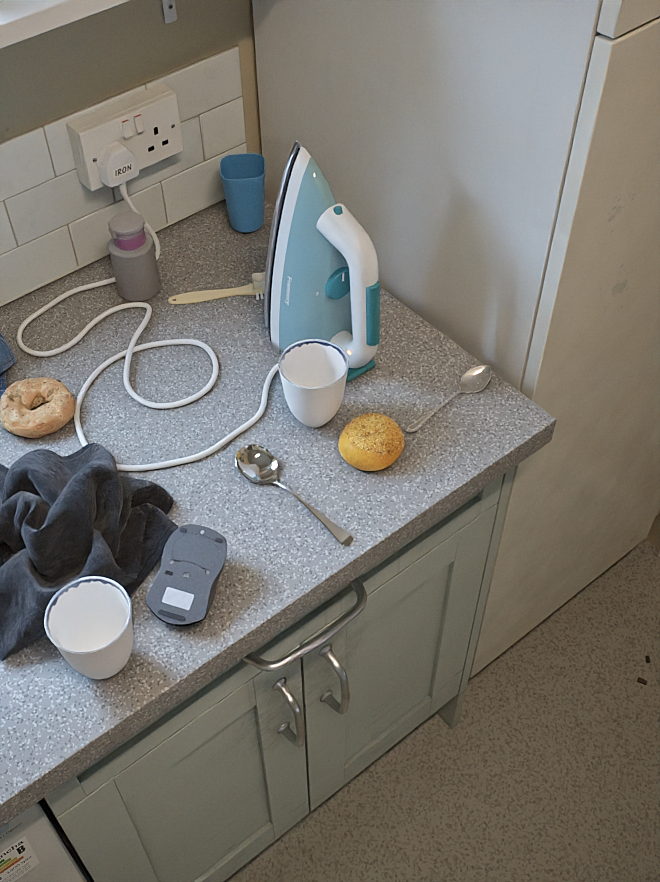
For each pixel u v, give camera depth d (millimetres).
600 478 1504
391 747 1763
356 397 1152
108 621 932
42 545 957
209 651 934
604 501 1586
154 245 1382
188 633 949
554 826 1650
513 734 1765
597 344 1192
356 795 1708
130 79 1232
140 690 911
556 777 1707
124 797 1088
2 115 1153
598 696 1804
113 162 1208
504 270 1096
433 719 1795
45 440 1137
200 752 1163
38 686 921
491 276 1120
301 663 1182
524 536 1445
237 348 1224
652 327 1270
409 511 1032
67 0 903
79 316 1286
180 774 1165
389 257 1280
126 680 919
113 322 1274
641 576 1973
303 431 1120
